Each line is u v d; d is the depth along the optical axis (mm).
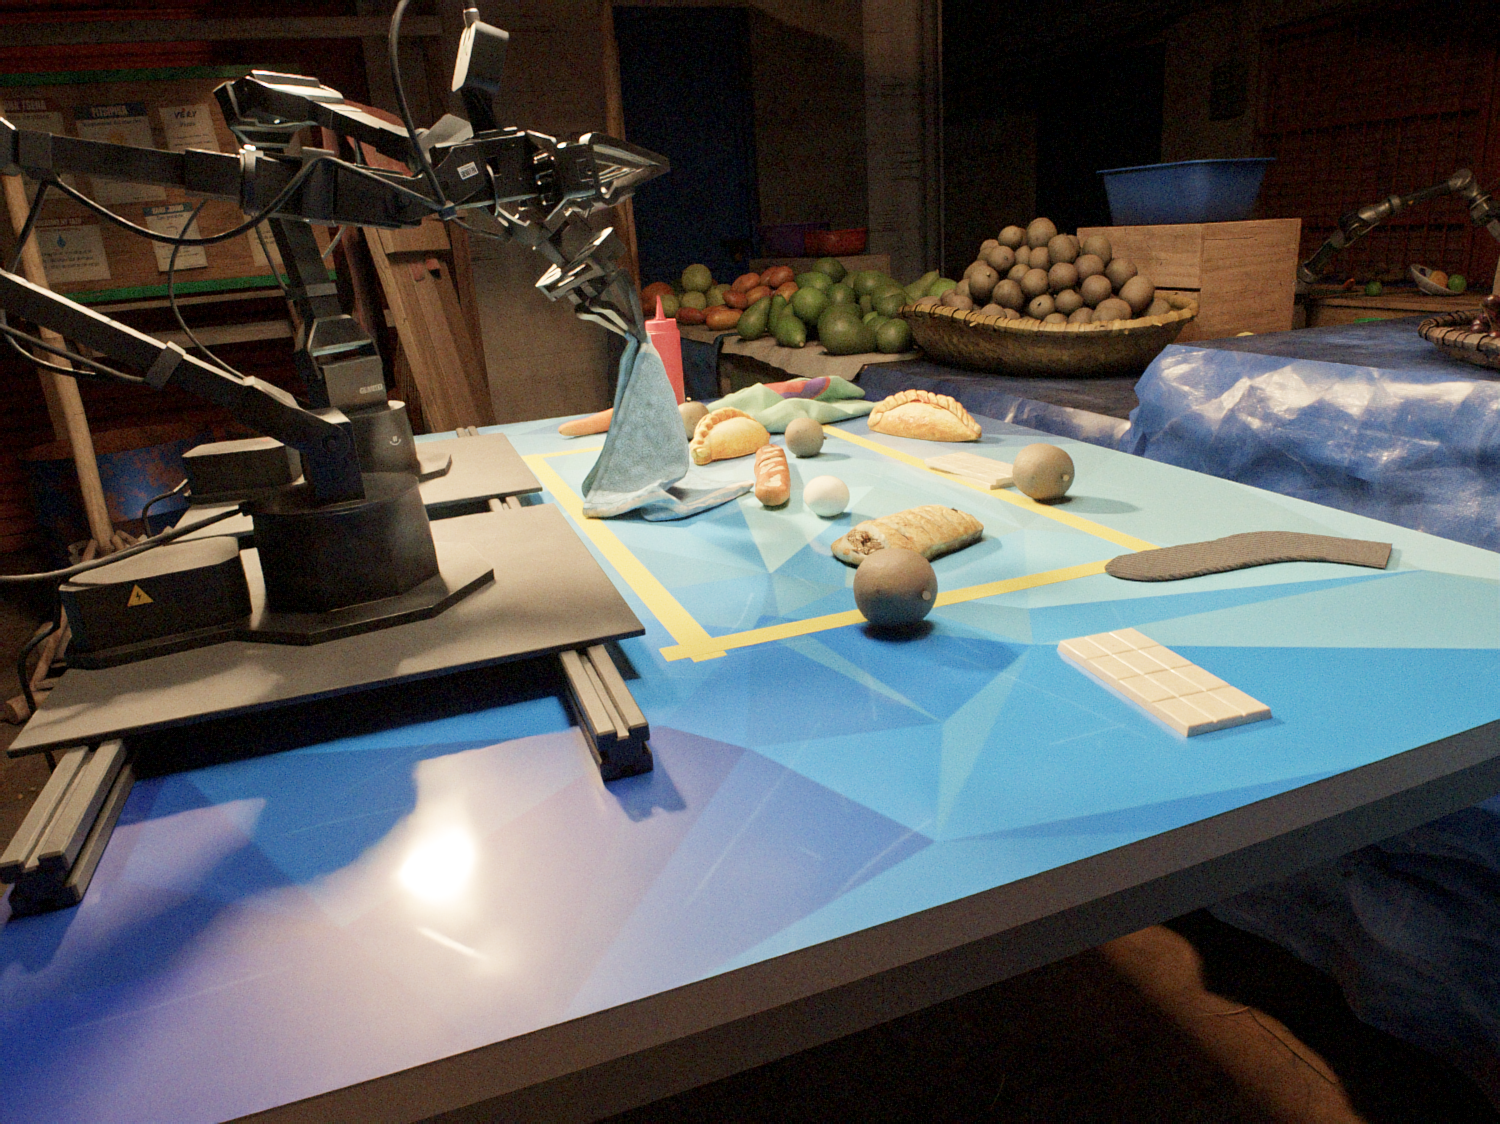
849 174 4940
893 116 4938
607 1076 403
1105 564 823
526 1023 375
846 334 2393
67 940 437
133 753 583
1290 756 520
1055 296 1917
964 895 431
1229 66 6778
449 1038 370
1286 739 536
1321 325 3320
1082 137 8568
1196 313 1842
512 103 4289
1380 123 6081
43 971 417
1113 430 1492
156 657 664
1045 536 907
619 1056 389
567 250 1004
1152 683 598
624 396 1081
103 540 2635
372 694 672
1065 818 481
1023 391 1780
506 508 1036
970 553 875
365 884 466
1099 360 1828
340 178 673
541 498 1171
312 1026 379
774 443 1386
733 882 451
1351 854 1148
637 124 4561
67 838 464
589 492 1079
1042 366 1876
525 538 883
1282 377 1182
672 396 1098
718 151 4732
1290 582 758
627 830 497
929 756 547
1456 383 997
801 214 4909
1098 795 498
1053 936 473
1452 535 999
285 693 595
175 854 499
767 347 2779
